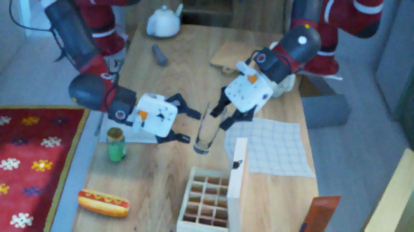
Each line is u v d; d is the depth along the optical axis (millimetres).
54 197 2284
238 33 1797
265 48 992
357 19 1270
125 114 1028
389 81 3004
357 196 2488
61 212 2234
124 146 1220
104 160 1252
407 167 1495
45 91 2866
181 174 1242
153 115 1073
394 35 2857
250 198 1210
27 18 3262
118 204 1101
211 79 1547
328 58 1601
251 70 985
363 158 2701
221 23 3244
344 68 3388
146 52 1636
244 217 1167
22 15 3143
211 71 1581
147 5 2743
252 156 1311
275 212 1187
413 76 2634
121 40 1654
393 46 2891
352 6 1265
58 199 2279
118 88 1038
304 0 1053
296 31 972
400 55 2782
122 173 1227
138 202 1168
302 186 1256
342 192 2495
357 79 3304
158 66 1576
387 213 1345
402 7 2668
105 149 1281
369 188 2539
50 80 2951
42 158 2454
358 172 2614
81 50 1079
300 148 1354
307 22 1082
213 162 1282
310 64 1628
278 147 1347
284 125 1417
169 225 1130
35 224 2166
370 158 2709
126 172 1230
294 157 1327
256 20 2826
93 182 1198
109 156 1236
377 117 3004
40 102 2786
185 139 1137
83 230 1097
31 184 2327
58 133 2594
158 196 1186
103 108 1044
